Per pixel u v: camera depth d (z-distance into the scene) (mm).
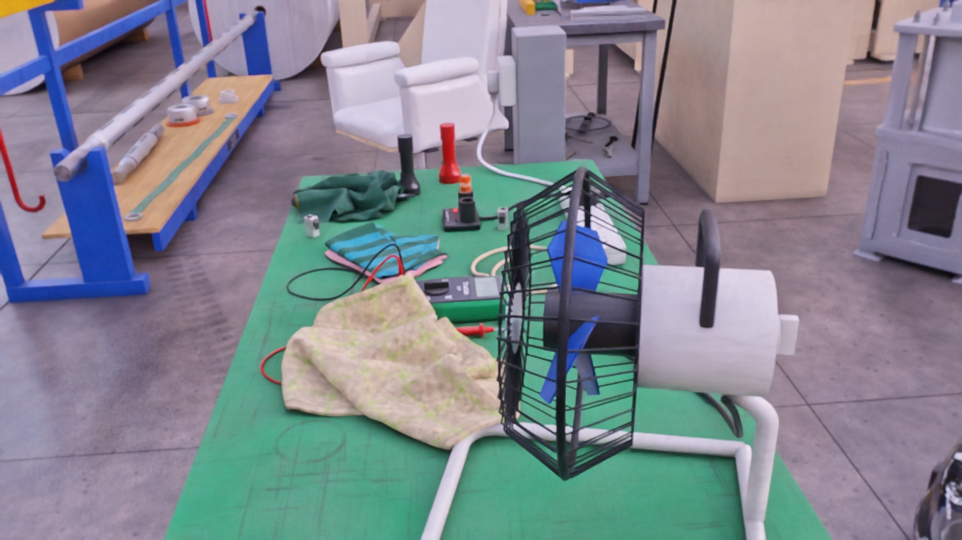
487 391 883
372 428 884
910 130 2817
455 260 1266
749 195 3595
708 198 3655
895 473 1961
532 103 1683
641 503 761
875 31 6054
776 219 3406
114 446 2183
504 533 734
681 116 4013
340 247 1272
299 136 4838
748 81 3376
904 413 2173
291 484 806
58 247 3448
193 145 4188
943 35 2611
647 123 3453
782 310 2706
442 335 978
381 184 1531
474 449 844
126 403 2367
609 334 645
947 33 2601
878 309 2685
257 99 5153
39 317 2876
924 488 1910
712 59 3524
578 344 605
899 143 2817
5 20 5961
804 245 3162
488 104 3264
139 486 2031
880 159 2880
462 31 3375
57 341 2715
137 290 2999
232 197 3923
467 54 3369
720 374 614
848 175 3852
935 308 2676
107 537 1874
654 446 823
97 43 3838
